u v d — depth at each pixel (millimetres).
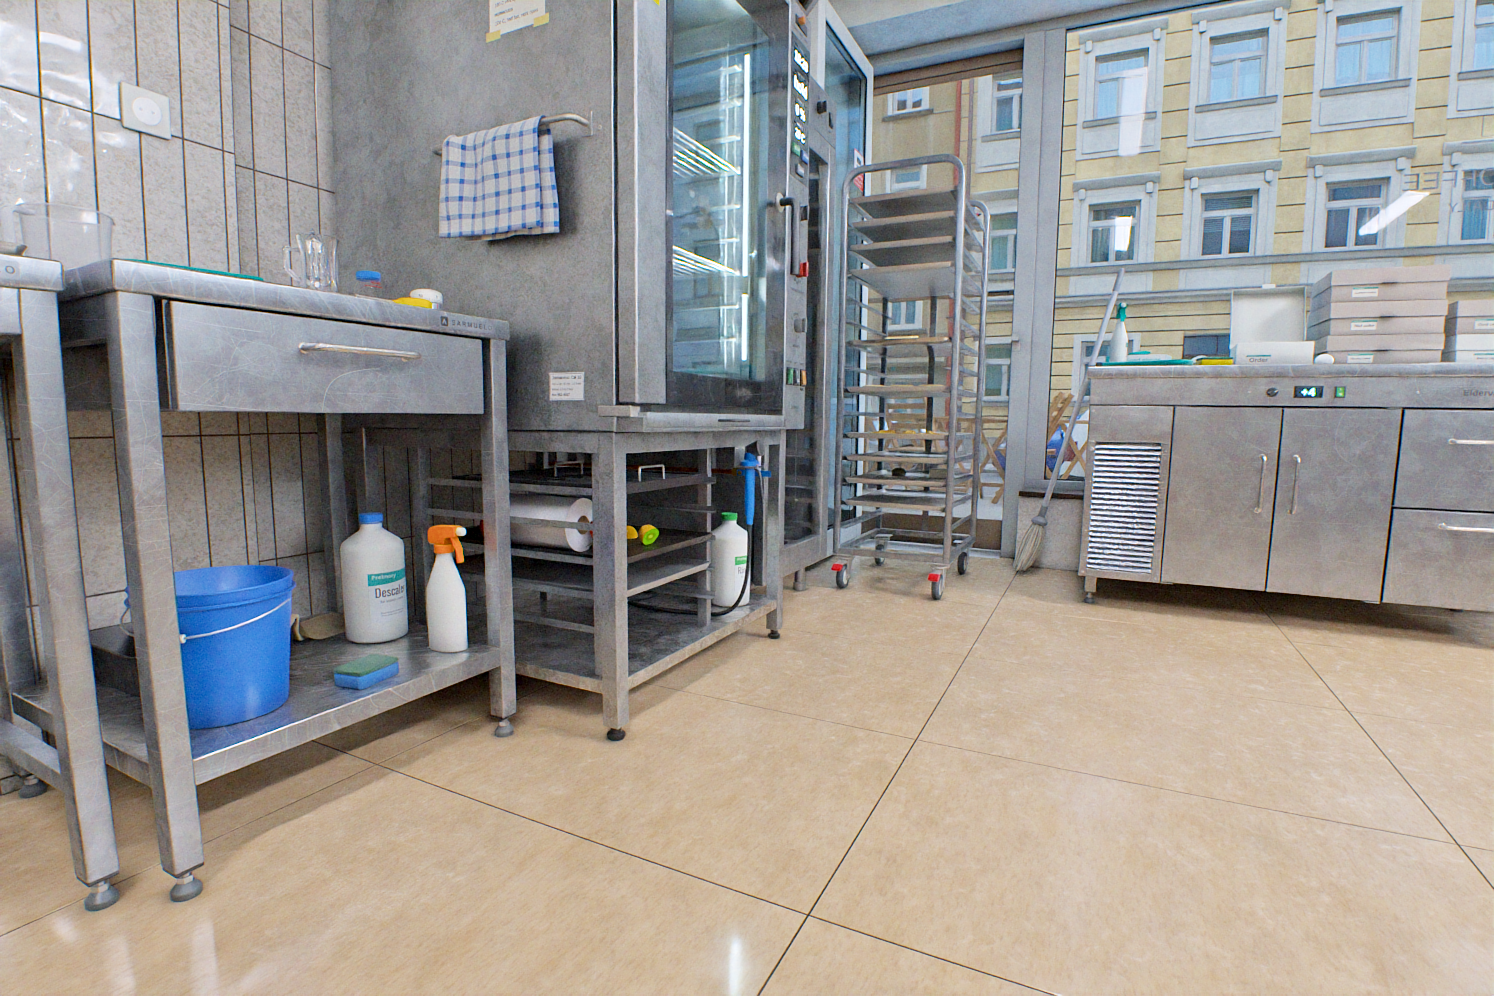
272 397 1034
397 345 1216
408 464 2024
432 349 1280
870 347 2853
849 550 2865
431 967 863
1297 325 2496
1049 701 1734
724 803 1260
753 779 1346
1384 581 2205
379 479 1943
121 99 1299
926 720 1620
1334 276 2315
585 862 1083
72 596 895
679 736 1527
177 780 948
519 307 1483
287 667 1174
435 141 1546
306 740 1115
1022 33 3320
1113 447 2525
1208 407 2421
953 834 1167
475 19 1460
